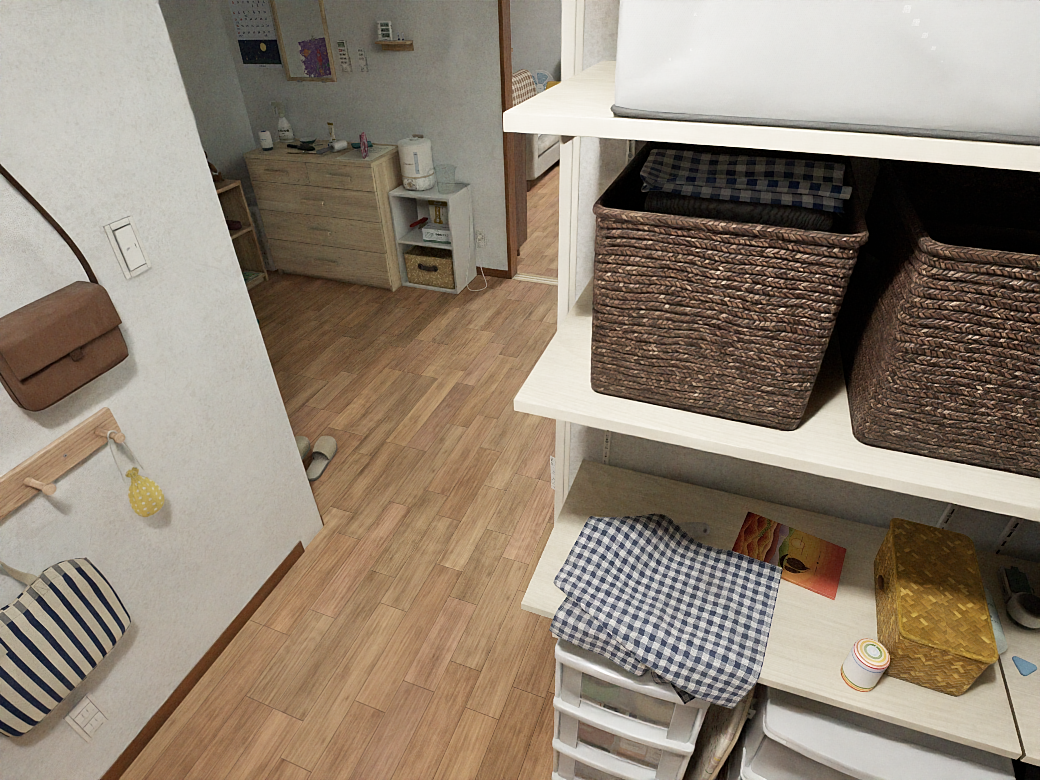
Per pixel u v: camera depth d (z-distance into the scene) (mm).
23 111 1066
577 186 1037
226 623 1849
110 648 1389
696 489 1302
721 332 691
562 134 585
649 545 1138
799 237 597
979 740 862
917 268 592
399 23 3304
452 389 2972
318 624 1920
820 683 943
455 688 1739
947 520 1148
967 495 646
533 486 2410
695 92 524
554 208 5122
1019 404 620
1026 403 615
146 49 1261
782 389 706
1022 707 898
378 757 1587
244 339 1701
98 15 1153
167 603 1611
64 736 1380
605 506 1268
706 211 698
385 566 2103
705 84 517
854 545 1165
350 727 1653
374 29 3372
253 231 3863
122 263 1301
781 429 742
